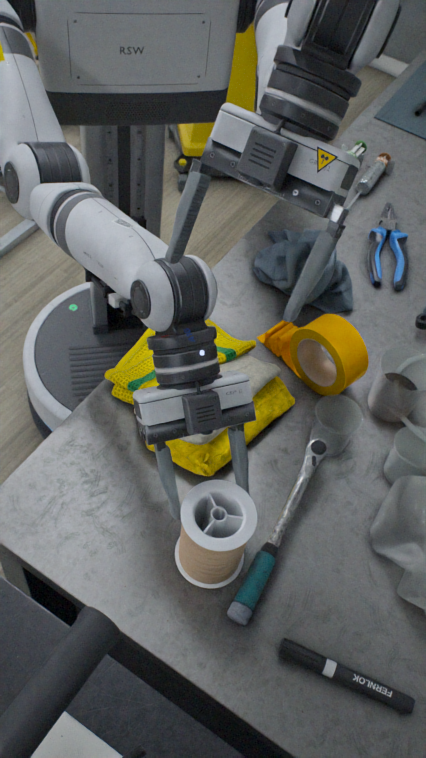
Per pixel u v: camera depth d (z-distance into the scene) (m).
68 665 0.439
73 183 0.797
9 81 0.857
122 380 0.840
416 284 1.030
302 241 1.015
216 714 1.063
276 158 0.499
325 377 0.887
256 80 0.784
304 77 0.495
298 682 0.679
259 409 0.838
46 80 1.008
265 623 0.710
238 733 1.064
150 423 0.643
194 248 2.354
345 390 0.899
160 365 0.648
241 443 0.684
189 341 0.636
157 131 1.324
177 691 1.106
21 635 0.680
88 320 1.774
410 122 1.279
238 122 0.526
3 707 0.640
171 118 1.090
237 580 0.734
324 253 0.533
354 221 1.102
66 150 0.831
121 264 0.665
